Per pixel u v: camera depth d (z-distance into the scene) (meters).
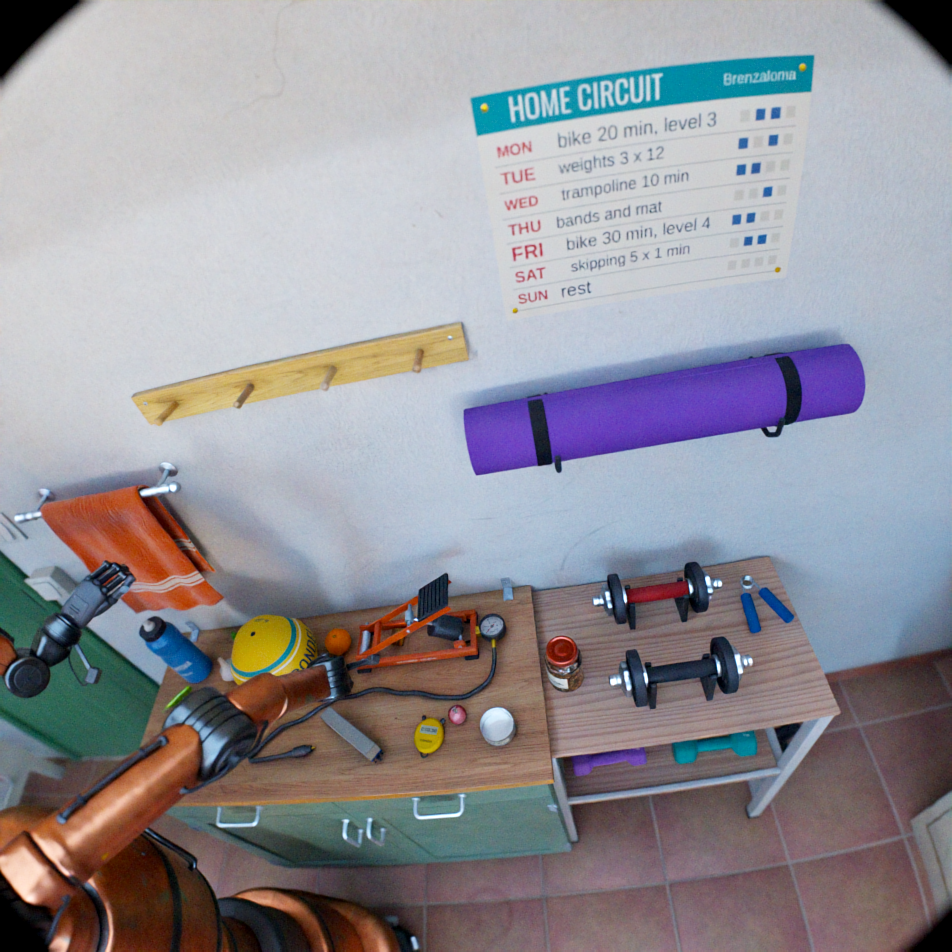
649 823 1.587
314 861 1.564
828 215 0.708
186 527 1.106
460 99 0.609
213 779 0.644
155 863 0.744
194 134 0.615
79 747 2.004
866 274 0.769
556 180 0.675
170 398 0.866
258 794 1.047
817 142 0.641
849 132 0.630
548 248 0.737
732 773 1.263
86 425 0.913
